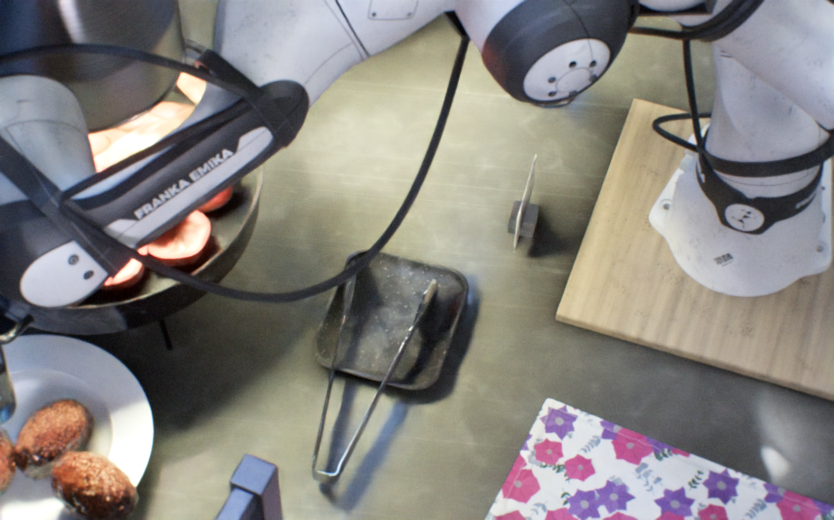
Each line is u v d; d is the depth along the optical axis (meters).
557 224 1.839
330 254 1.812
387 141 1.901
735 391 1.723
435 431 1.691
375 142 1.900
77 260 1.234
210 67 1.236
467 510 1.642
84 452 1.583
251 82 1.223
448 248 1.819
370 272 1.792
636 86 1.952
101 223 1.228
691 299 1.770
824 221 1.819
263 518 1.189
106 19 1.407
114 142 1.740
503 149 1.897
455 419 1.699
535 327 1.763
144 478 1.657
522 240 1.826
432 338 1.746
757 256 1.737
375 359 1.731
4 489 1.606
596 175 1.878
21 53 1.243
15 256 1.222
